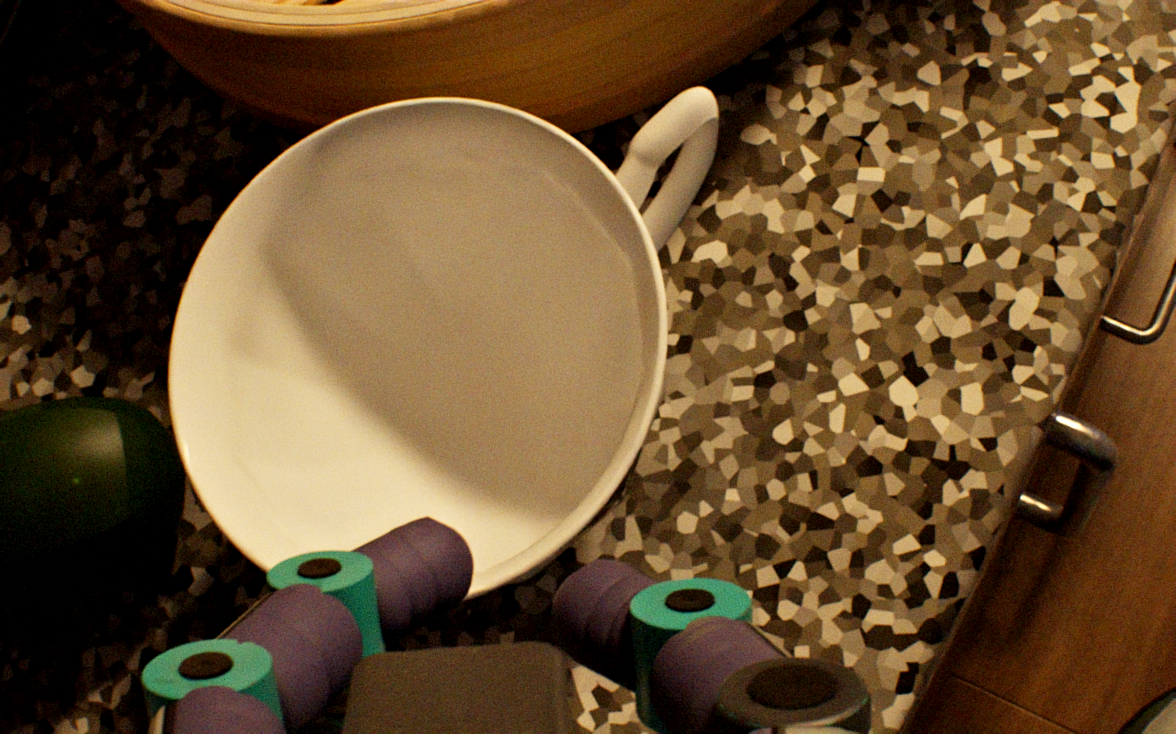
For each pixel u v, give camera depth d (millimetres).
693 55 346
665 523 332
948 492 319
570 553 335
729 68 359
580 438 322
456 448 334
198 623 351
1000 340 325
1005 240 331
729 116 355
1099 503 1173
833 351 334
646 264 274
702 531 329
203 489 282
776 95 354
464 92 343
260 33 317
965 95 343
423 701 90
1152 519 1158
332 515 311
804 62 355
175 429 286
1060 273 326
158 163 391
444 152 304
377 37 310
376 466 327
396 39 310
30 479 320
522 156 295
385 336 335
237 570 352
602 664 193
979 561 315
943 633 312
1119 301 1070
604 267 310
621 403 313
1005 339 325
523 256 326
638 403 270
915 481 321
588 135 363
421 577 188
